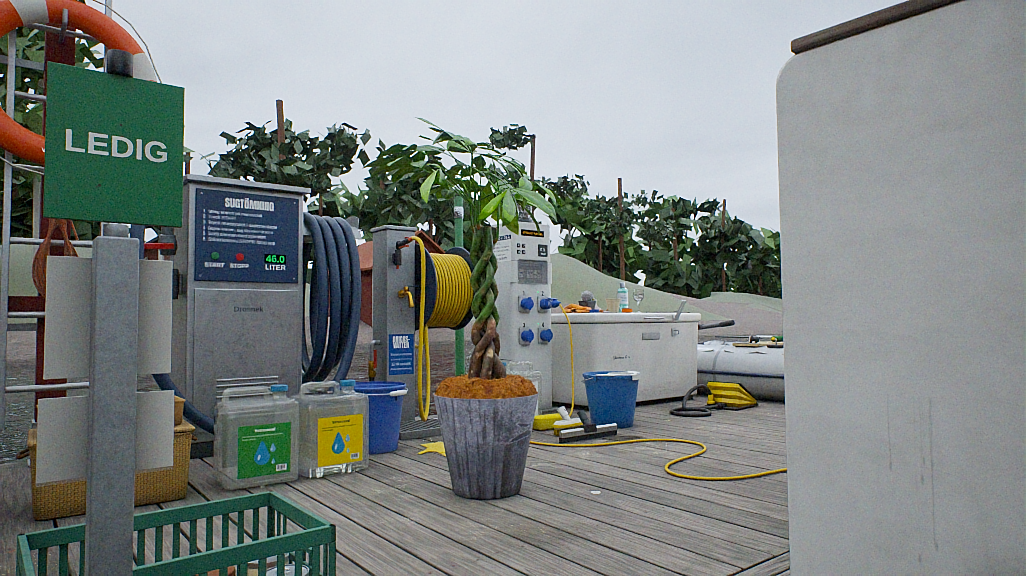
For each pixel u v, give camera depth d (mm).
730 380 4206
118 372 686
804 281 642
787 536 1570
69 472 689
